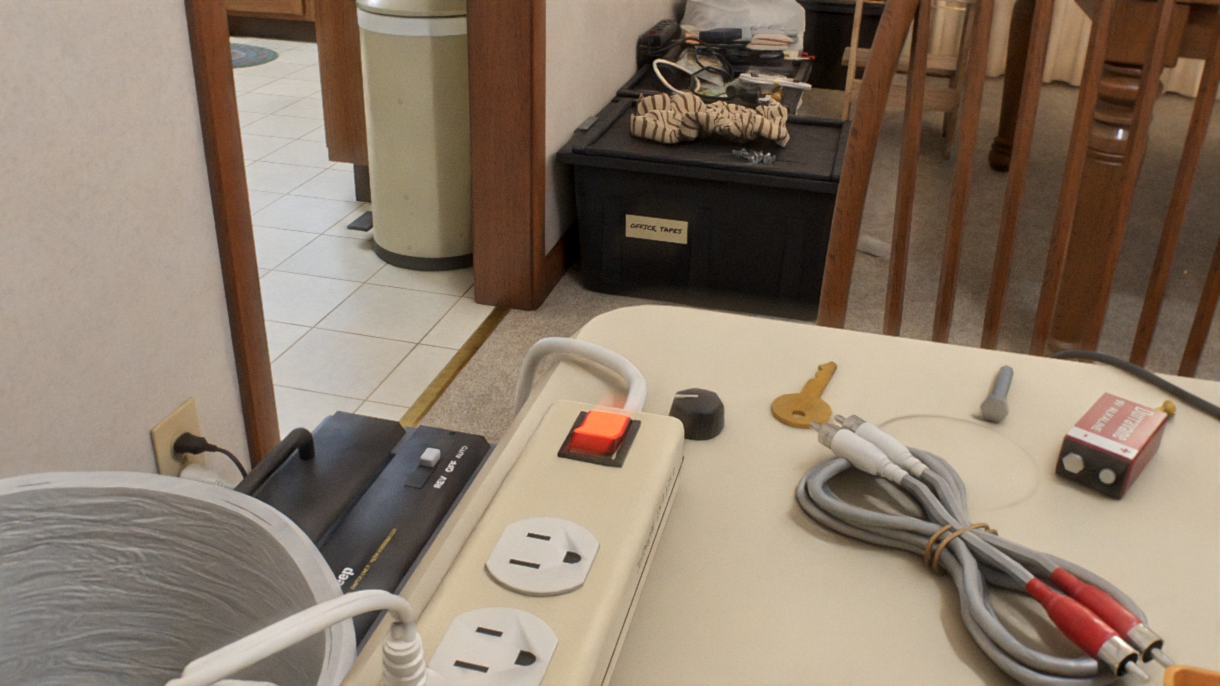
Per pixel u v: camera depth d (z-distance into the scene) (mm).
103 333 928
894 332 941
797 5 3223
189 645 688
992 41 4205
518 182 2082
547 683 256
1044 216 2833
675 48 2778
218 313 1100
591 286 2292
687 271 2213
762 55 2720
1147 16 1633
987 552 329
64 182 854
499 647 263
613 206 2177
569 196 2372
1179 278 2484
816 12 3895
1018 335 2180
